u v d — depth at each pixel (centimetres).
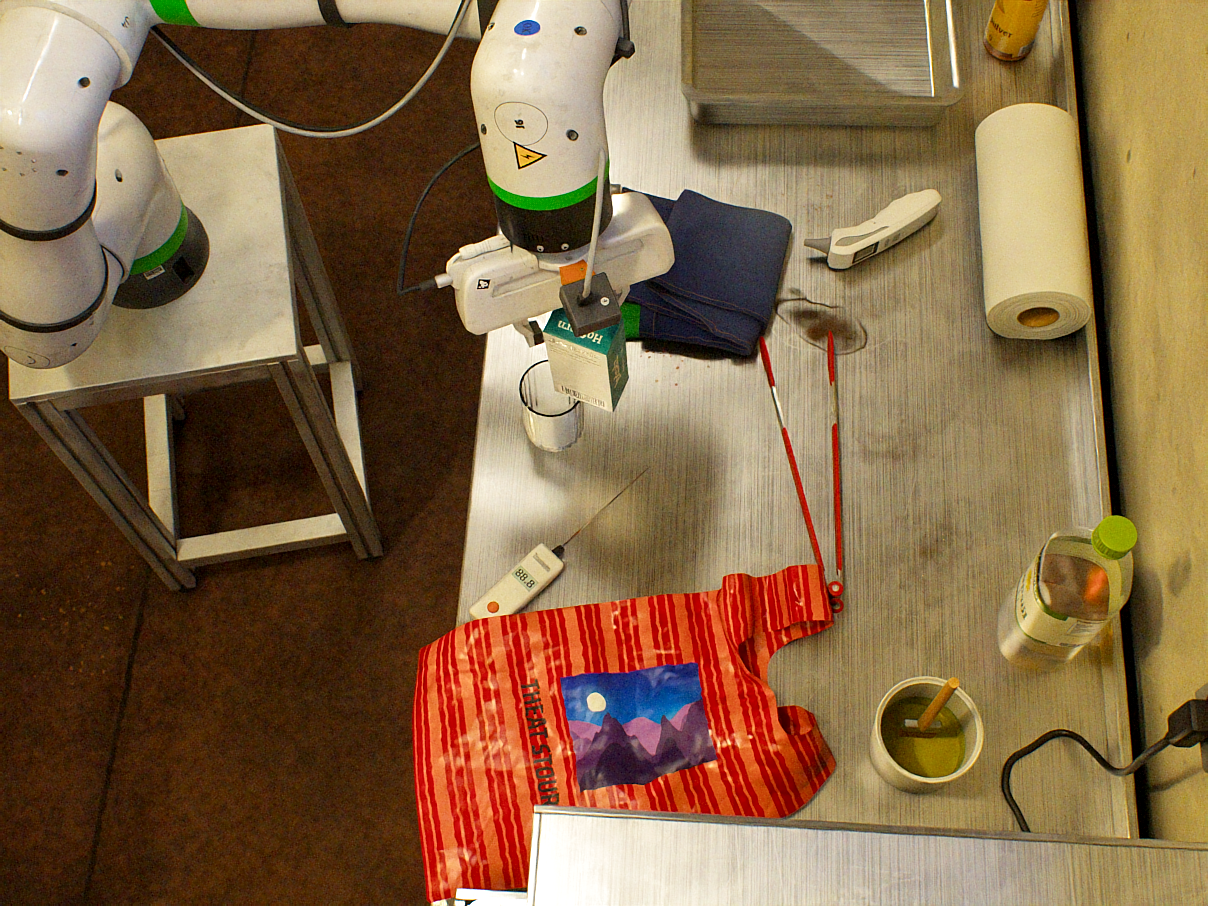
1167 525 147.3
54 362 164.5
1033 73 183.5
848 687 152.1
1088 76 182.3
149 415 247.4
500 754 149.1
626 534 159.1
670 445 163.4
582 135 121.4
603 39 122.3
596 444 163.5
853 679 152.5
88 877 230.4
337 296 272.3
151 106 290.0
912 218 170.7
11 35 126.6
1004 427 163.9
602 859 94.5
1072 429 163.7
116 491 210.0
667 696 150.5
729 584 150.9
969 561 157.6
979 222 174.8
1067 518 159.5
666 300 167.0
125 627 246.8
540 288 135.8
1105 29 176.4
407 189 281.7
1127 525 128.6
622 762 147.8
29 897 229.2
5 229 139.2
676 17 187.5
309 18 132.8
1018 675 152.5
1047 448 162.8
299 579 250.0
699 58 184.5
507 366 167.5
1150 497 152.7
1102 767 143.6
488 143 122.7
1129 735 145.9
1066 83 178.0
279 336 185.2
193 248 186.4
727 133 180.2
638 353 168.0
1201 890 93.4
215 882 229.9
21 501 256.2
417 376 265.4
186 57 141.9
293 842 232.3
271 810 234.3
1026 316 166.1
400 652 244.7
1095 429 159.4
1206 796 132.8
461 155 130.8
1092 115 179.7
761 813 145.1
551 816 95.6
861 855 94.4
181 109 289.6
